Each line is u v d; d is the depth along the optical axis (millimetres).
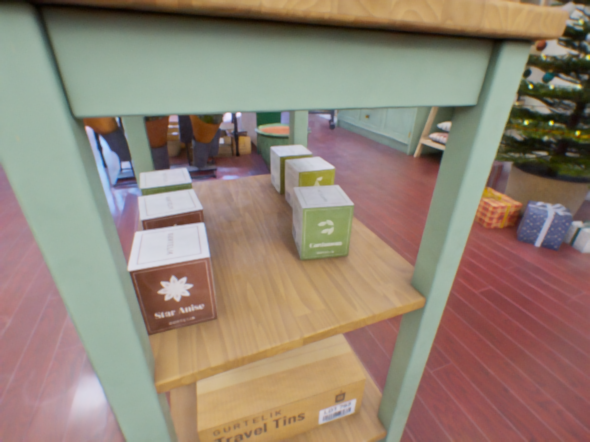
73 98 182
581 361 872
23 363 819
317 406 550
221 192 733
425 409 739
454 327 971
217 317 378
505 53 280
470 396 771
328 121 4174
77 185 195
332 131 3594
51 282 1108
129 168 2189
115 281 234
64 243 207
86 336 244
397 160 2607
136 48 183
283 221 611
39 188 188
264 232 570
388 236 1466
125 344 262
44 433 670
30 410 712
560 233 1358
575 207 1564
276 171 733
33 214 192
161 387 307
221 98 214
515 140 1678
